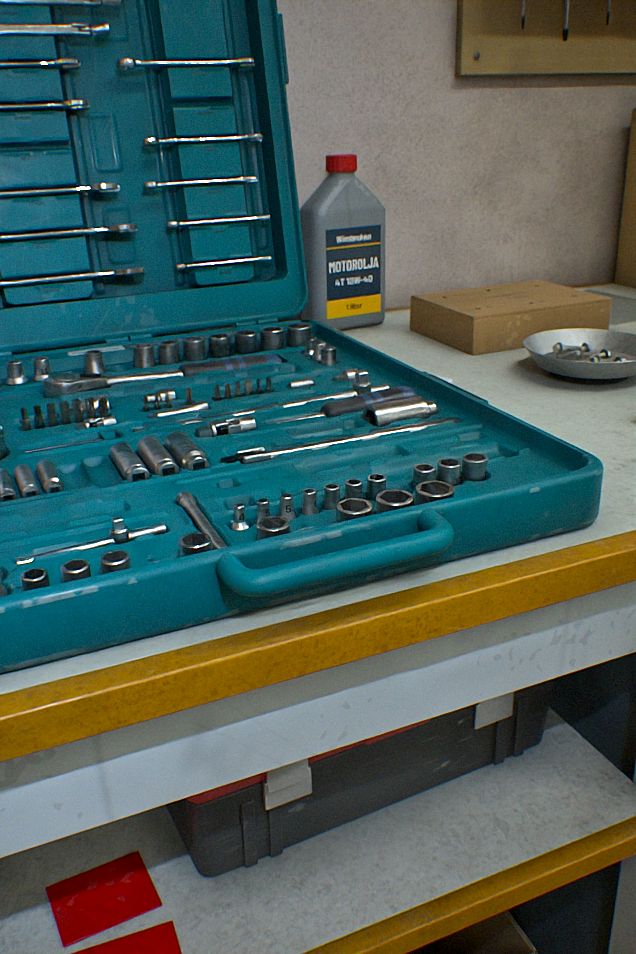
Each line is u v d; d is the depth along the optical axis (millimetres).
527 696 886
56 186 964
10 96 933
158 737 554
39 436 759
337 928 733
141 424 782
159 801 572
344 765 802
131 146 1015
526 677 676
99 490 644
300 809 798
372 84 1207
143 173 1025
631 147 1381
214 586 521
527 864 789
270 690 578
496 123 1304
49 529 590
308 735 605
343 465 696
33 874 793
